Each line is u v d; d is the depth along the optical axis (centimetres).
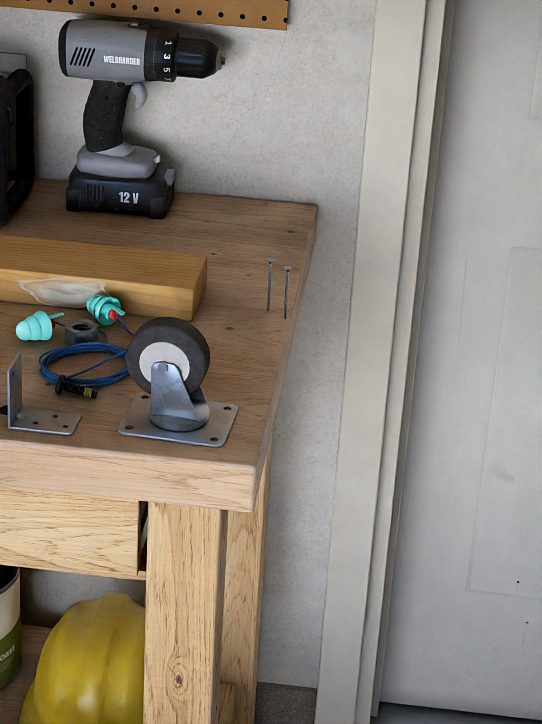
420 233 204.0
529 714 255.1
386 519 223.5
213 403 156.6
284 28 191.5
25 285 173.0
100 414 154.2
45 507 158.6
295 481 222.5
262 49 195.6
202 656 163.2
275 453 220.9
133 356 150.1
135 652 207.7
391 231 202.6
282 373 169.4
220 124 200.5
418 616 249.1
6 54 199.0
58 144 204.1
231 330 171.2
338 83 196.5
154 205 195.6
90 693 204.4
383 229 202.6
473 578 244.5
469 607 247.3
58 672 206.6
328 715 238.1
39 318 165.2
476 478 237.0
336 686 235.5
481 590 245.3
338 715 237.9
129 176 195.0
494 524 240.1
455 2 206.0
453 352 228.2
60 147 204.3
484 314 225.0
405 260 205.8
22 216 194.9
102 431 151.4
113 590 234.3
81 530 159.3
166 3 191.7
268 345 168.6
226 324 172.3
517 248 220.0
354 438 216.6
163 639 162.8
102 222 194.6
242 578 217.5
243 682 225.4
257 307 176.4
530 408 230.5
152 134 202.1
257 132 200.4
